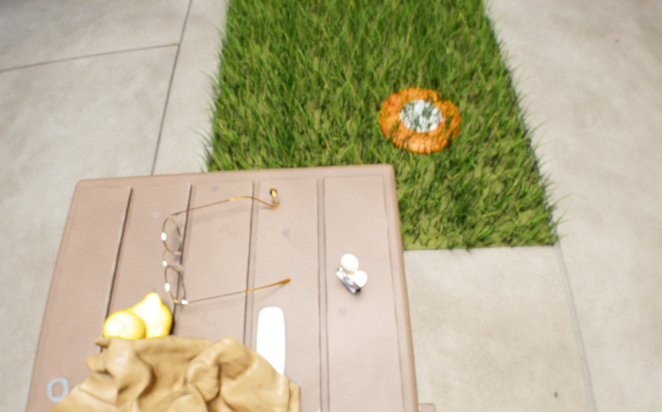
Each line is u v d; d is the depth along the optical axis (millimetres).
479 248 1074
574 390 908
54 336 490
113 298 515
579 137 1206
